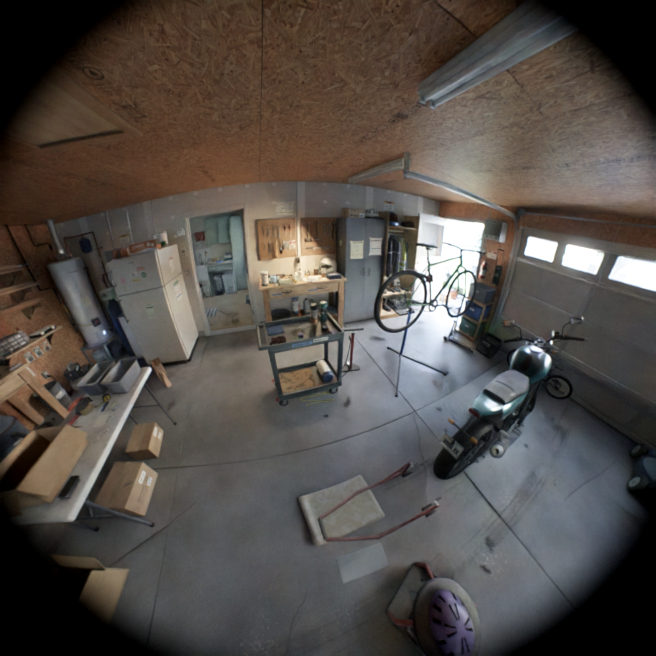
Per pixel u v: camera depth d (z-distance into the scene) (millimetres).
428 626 315
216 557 676
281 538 852
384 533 867
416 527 892
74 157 519
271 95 563
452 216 3357
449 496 1052
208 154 1093
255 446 1531
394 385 2289
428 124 753
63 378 1463
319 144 1215
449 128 740
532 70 261
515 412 1089
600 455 911
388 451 1518
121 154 679
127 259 1586
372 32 276
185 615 396
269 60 369
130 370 1107
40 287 1261
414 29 251
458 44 264
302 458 1469
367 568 693
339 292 3143
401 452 1494
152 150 770
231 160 1340
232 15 209
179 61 294
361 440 1644
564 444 1131
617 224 979
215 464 1298
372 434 1699
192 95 453
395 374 2461
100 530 586
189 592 485
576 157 547
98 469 544
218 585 548
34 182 534
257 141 1050
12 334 906
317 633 415
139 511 742
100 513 666
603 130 329
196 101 494
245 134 909
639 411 859
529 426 1433
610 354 1181
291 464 1408
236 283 5136
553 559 495
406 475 1251
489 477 1104
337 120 834
